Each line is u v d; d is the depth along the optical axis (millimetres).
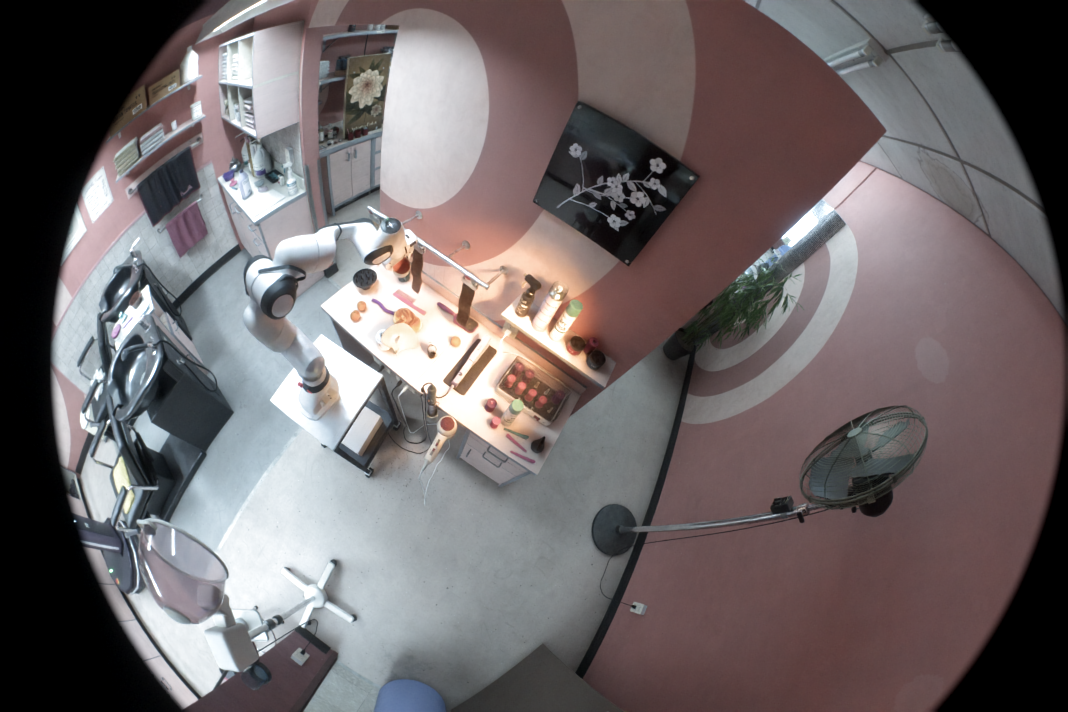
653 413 2806
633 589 1732
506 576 1659
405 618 1269
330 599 1117
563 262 1025
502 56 550
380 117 2016
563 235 945
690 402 2821
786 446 1408
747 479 1551
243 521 1040
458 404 1250
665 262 851
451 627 1350
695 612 1177
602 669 1302
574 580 1800
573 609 1684
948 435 460
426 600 1386
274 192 1227
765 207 589
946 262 602
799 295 1996
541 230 967
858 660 305
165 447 785
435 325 1379
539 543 1854
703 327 2915
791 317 1982
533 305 1228
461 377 1273
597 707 747
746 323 2413
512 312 1167
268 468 1297
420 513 1652
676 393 3068
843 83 248
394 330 1185
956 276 529
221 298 1496
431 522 1653
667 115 544
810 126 381
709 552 1428
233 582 783
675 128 561
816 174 454
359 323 1215
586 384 1468
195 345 1238
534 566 1760
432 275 1409
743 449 1750
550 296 1016
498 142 778
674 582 1481
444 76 637
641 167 658
